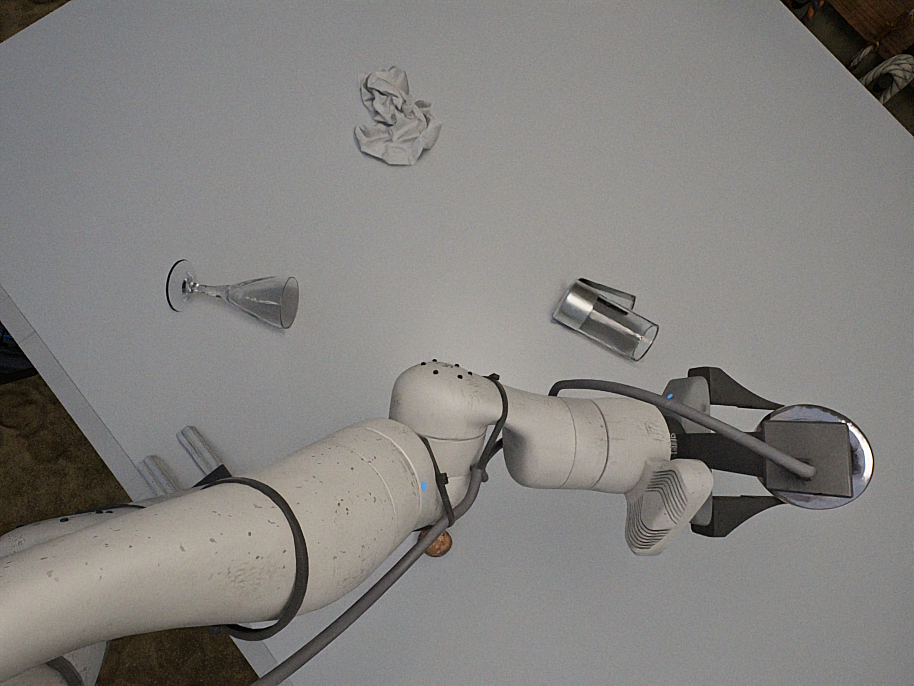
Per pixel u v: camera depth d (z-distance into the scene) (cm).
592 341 80.4
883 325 82.4
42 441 155.3
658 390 79.7
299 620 73.1
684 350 80.7
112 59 84.5
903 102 108.9
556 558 75.5
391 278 80.8
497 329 80.2
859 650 75.1
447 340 79.7
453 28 87.5
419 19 87.5
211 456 74.3
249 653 72.5
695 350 80.8
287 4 87.1
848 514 77.9
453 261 81.6
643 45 88.3
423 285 80.8
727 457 34.4
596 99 86.5
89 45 84.8
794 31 89.6
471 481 33.2
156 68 84.6
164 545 15.2
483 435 35.1
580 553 75.7
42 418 156.3
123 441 75.8
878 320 82.5
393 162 82.3
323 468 22.6
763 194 85.0
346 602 73.6
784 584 76.1
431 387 33.0
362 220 82.0
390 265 81.1
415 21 87.5
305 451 24.2
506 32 87.8
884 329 82.3
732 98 87.4
